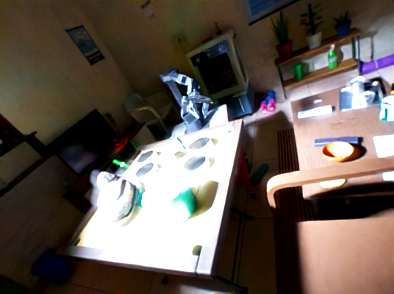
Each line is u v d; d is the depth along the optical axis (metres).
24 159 1.880
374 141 0.940
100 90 2.746
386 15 1.939
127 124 3.058
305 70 2.431
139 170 1.179
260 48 2.417
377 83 1.229
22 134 1.891
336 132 1.093
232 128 1.144
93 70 2.707
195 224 0.727
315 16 2.090
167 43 2.686
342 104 1.247
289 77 2.530
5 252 1.657
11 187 1.628
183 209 0.740
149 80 3.119
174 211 0.723
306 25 2.080
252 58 2.511
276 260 0.735
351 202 1.050
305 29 2.181
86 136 2.223
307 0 2.029
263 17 2.202
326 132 1.127
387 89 1.167
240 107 2.447
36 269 1.739
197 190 0.867
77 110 2.412
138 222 0.884
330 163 0.958
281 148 1.821
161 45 2.725
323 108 1.266
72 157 2.052
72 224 2.137
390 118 0.974
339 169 0.641
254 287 1.082
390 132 0.937
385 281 0.565
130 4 2.511
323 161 0.986
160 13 2.481
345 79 2.208
